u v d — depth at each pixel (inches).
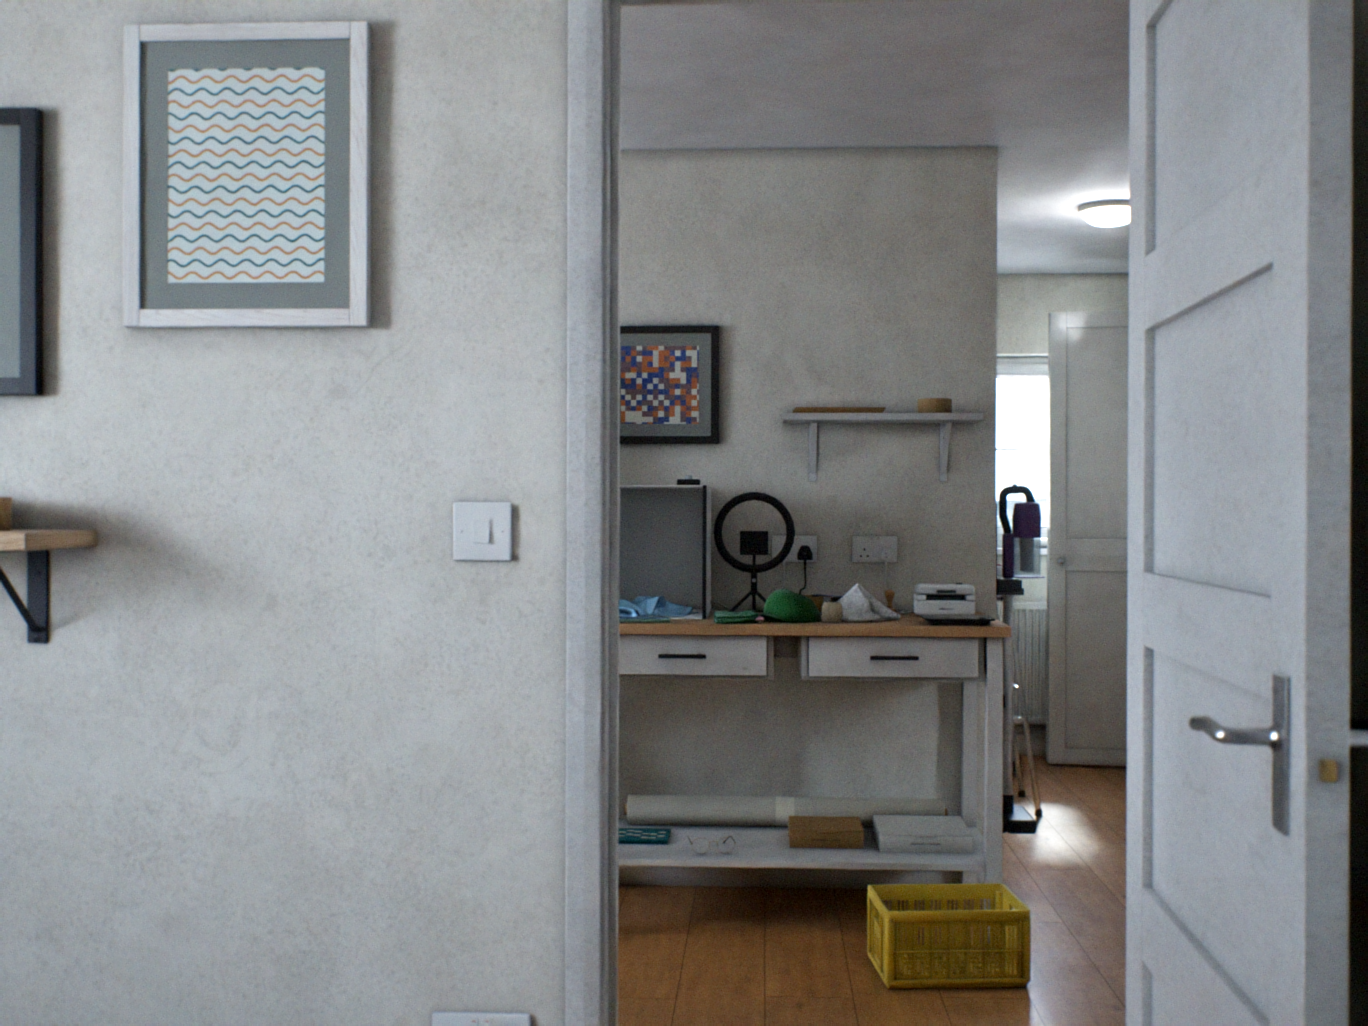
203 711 88.05
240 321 86.89
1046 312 295.35
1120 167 202.71
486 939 87.18
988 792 168.29
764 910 181.49
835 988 152.23
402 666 87.39
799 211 192.78
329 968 87.69
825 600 183.97
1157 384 80.12
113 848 88.37
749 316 193.17
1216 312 68.30
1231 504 65.71
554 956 86.96
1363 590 71.04
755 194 193.08
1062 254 272.75
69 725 88.49
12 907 88.71
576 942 86.33
